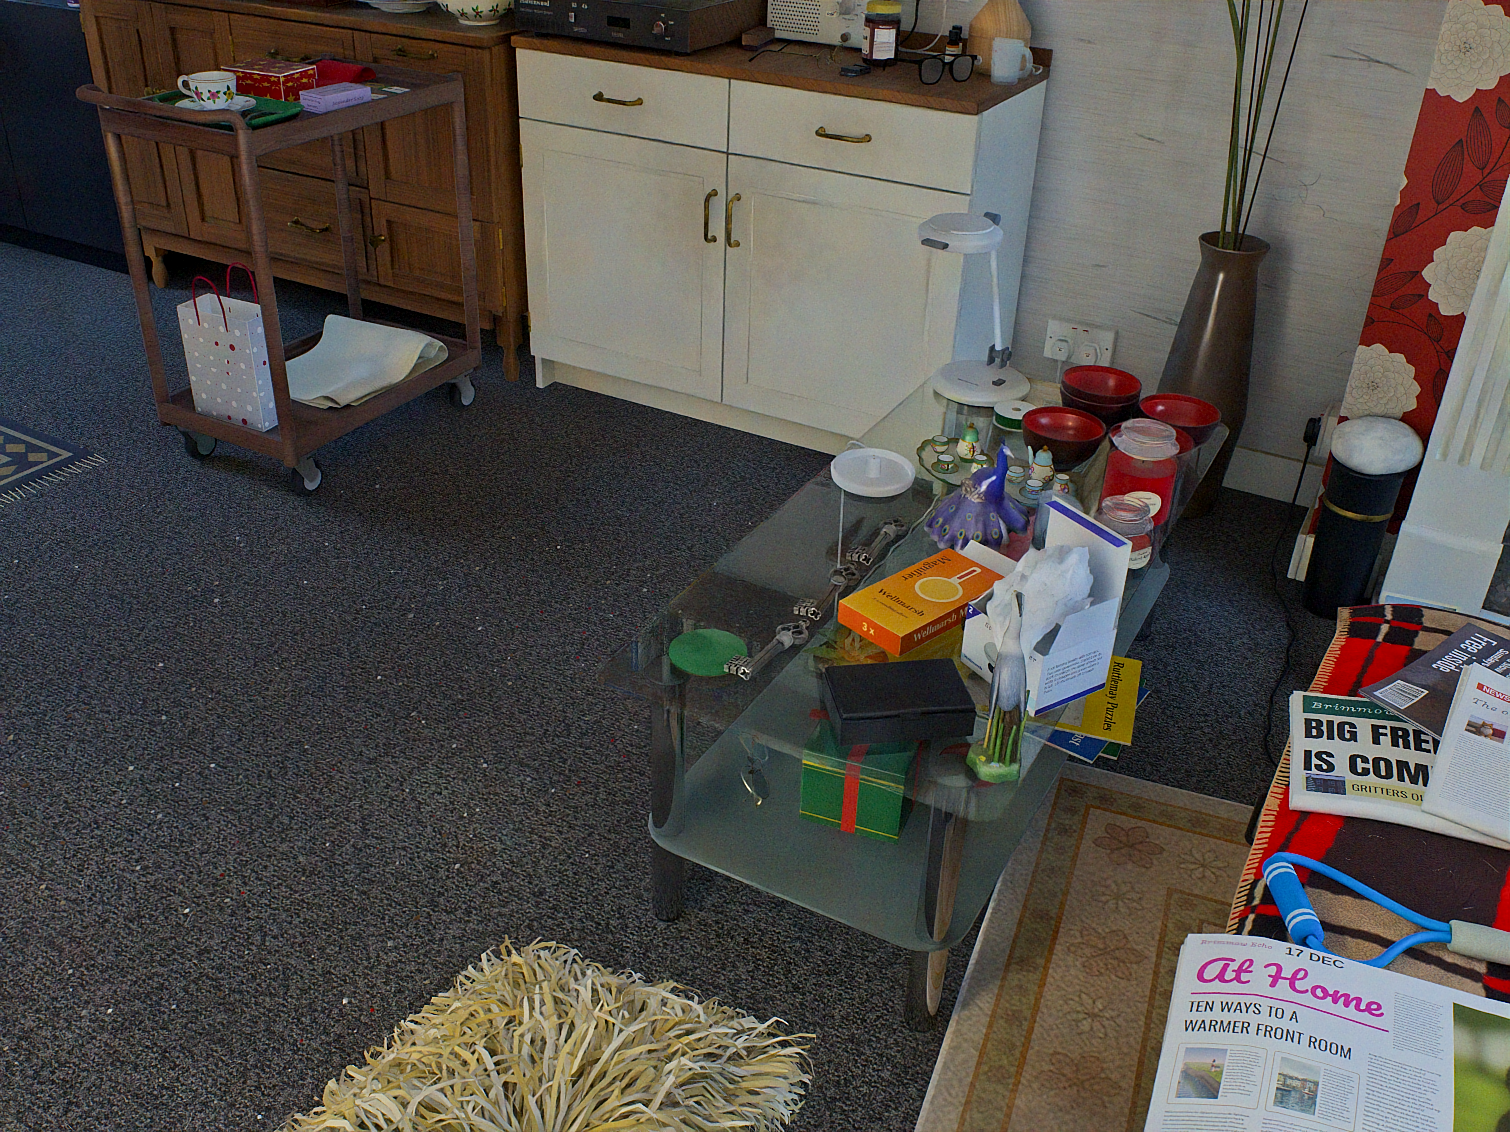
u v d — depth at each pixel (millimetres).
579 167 2922
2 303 3641
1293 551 2715
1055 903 1848
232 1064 1586
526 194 3020
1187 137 2684
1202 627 2464
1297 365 2774
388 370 2974
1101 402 2136
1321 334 2725
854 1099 1576
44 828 1914
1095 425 2096
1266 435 2868
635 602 2473
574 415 3146
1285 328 2754
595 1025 845
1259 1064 1035
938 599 1702
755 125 2681
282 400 2601
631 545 2647
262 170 3311
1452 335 2308
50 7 3475
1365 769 1343
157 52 3309
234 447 2951
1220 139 2656
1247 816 2014
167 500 2739
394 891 1836
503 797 2007
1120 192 2794
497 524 2700
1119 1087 1593
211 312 2765
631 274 2978
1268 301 2747
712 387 3006
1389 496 2364
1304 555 2588
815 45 2861
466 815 1970
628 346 3068
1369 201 2576
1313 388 2778
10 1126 1502
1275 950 1130
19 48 3600
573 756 2093
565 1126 784
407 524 2688
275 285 3819
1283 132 2596
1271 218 2675
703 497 2825
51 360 3324
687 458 2976
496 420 3109
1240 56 2422
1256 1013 1072
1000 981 1727
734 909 1829
